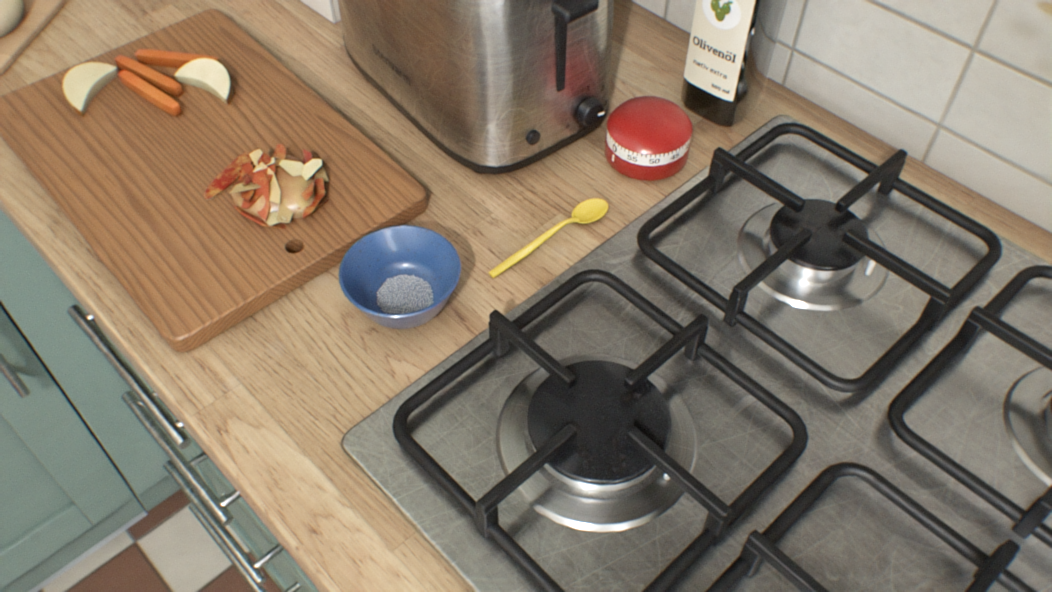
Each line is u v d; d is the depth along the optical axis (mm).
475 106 753
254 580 1005
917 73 777
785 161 815
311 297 731
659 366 638
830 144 805
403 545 601
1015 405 654
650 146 780
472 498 597
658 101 809
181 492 1643
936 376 673
